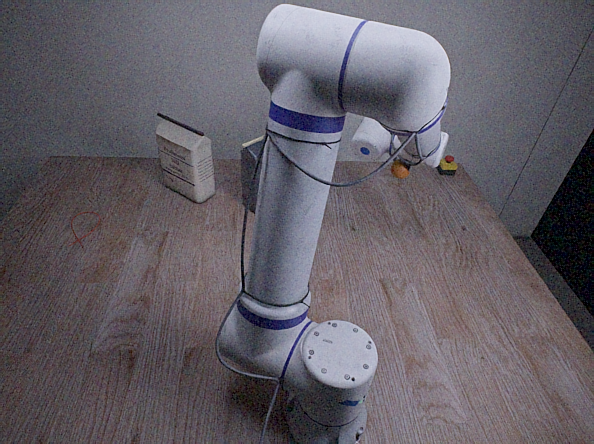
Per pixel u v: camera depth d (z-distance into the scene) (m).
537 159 2.321
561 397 1.090
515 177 2.397
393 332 1.208
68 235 1.417
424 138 0.828
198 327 1.172
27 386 1.007
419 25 1.780
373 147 1.128
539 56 1.928
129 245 1.402
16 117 1.864
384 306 1.281
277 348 0.845
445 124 2.116
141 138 1.994
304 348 0.825
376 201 1.704
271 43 0.607
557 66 1.970
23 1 1.574
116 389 1.017
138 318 1.180
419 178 1.864
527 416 1.043
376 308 1.272
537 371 1.145
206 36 1.721
